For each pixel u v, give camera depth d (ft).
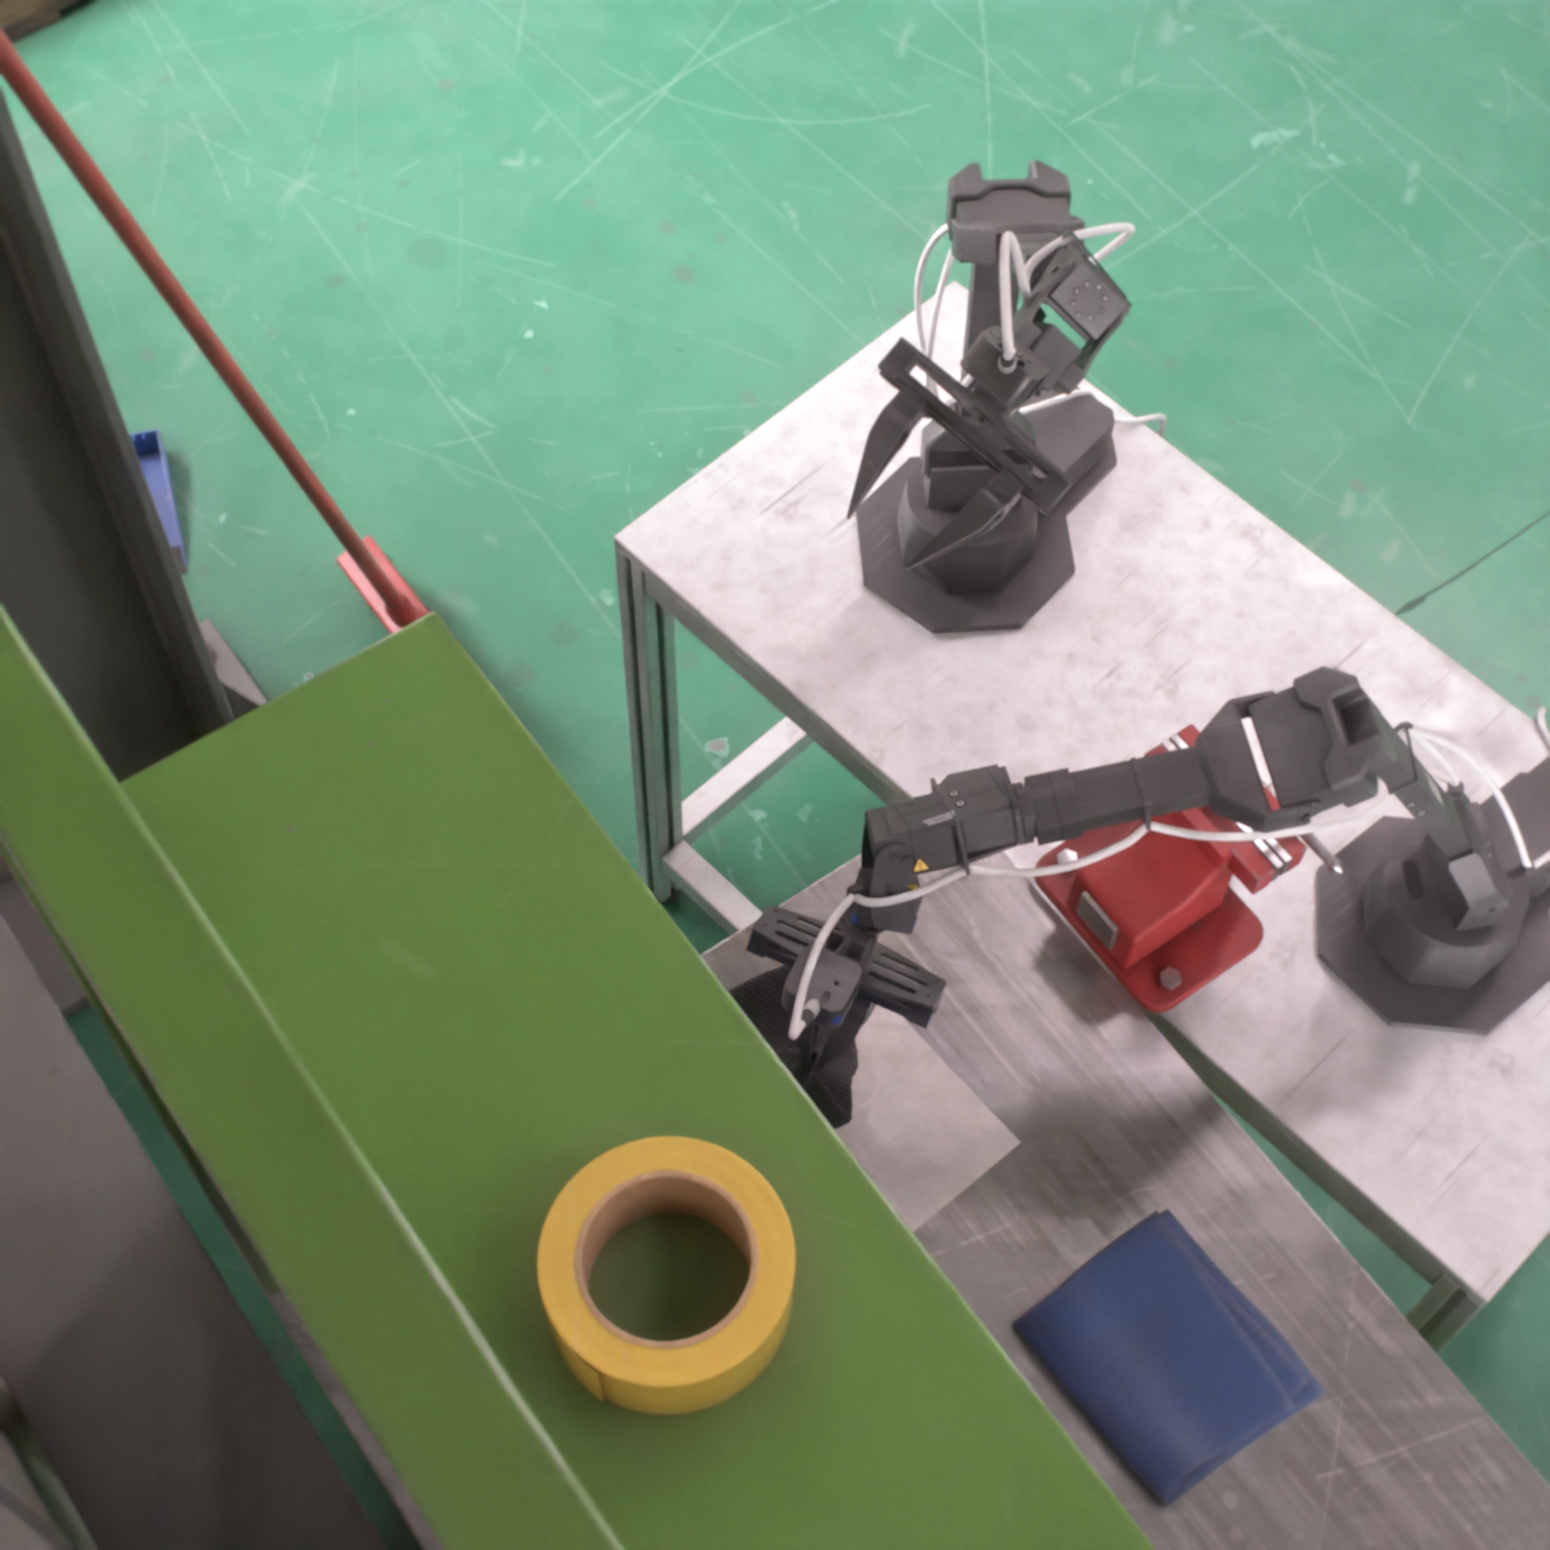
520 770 3.857
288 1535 4.724
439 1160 3.505
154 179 11.054
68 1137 5.144
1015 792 5.372
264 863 3.753
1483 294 10.948
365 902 3.723
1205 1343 5.569
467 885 3.745
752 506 7.157
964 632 6.942
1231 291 10.907
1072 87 11.566
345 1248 2.136
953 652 6.904
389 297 10.724
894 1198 5.750
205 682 8.222
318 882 3.739
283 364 10.501
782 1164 3.519
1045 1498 3.277
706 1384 3.214
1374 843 6.582
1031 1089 5.912
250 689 9.513
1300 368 10.679
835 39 11.688
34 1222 5.043
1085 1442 5.459
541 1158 3.512
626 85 11.475
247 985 2.270
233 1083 2.215
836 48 11.655
